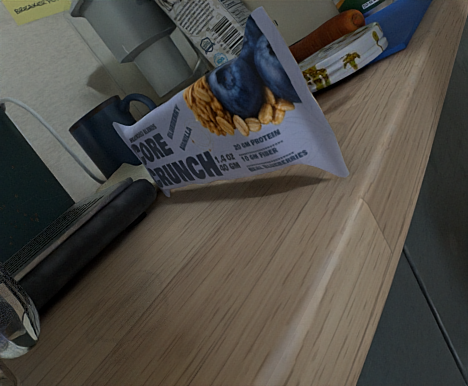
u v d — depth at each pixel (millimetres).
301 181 146
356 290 99
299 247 108
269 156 136
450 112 261
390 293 146
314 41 347
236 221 152
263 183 170
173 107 162
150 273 161
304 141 126
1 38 570
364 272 103
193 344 99
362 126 155
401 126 143
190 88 146
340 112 189
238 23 480
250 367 79
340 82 241
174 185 218
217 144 157
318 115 117
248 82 123
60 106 617
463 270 215
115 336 130
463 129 278
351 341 93
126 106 461
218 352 90
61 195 325
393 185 127
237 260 124
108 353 122
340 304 93
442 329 180
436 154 218
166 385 90
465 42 357
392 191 125
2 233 291
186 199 227
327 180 133
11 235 295
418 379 151
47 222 314
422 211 185
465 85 316
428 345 163
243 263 120
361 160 129
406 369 145
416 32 235
